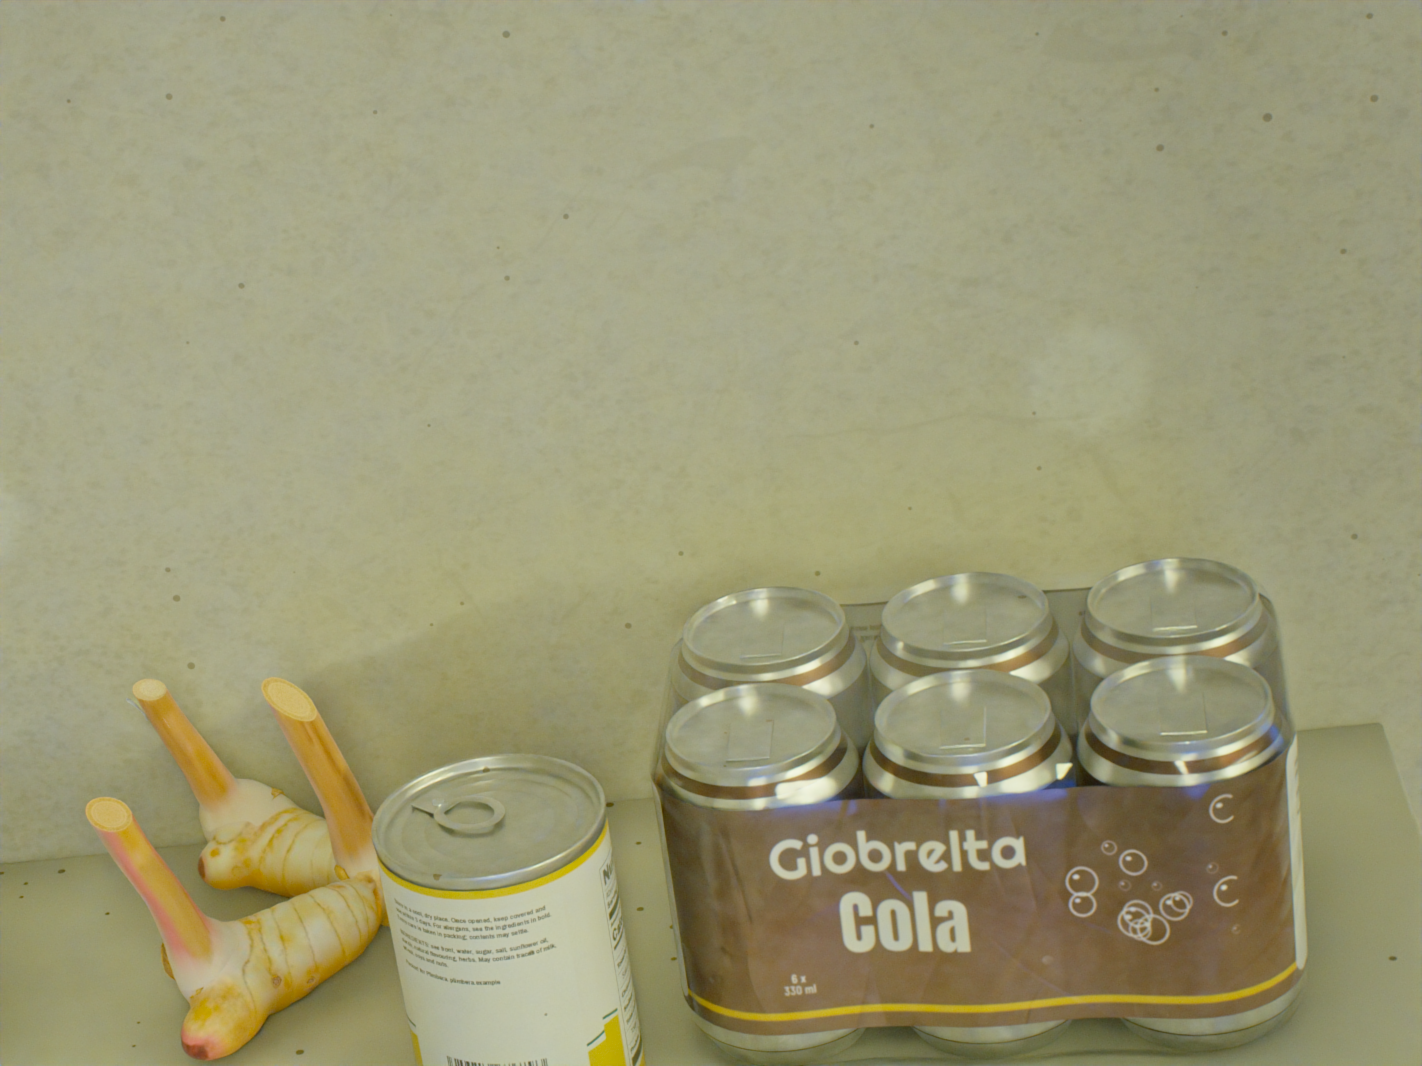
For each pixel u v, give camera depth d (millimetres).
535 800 1123
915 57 1176
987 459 1243
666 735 1125
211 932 1214
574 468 1261
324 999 1238
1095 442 1236
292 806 1300
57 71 1210
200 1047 1203
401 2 1185
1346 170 1179
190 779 1289
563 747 1317
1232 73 1168
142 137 1218
